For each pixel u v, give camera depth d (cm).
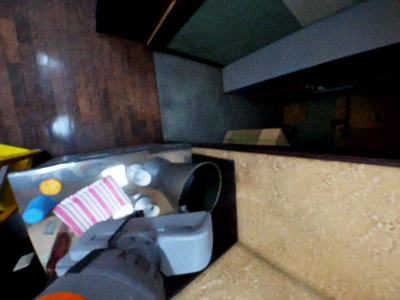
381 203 34.2
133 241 16.6
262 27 120.1
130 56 128.3
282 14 104.5
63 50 97.5
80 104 107.9
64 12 94.6
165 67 151.4
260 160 61.9
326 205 44.9
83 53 105.7
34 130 91.5
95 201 55.7
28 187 43.3
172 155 78.6
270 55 149.9
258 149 61.4
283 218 57.8
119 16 97.7
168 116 158.5
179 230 19.0
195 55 162.9
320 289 49.4
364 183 36.6
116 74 122.5
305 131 335.6
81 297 7.5
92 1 104.7
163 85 151.8
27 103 87.9
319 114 307.2
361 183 37.1
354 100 256.9
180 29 115.5
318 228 47.7
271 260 65.7
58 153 101.3
